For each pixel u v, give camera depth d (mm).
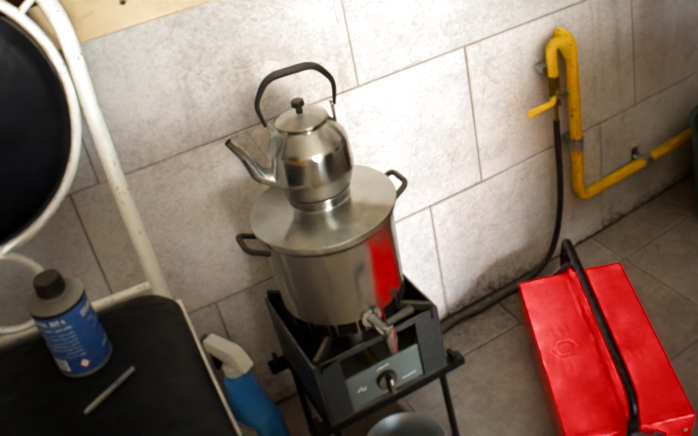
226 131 1120
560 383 1126
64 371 768
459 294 1469
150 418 700
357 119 1235
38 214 849
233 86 1107
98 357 776
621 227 1645
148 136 1058
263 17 1103
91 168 1025
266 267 1220
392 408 1261
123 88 1021
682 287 1415
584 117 1516
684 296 1391
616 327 1216
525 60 1390
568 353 1184
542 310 1299
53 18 813
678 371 1212
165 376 760
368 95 1234
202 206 1131
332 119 982
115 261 1078
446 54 1293
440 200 1376
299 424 1253
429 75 1286
